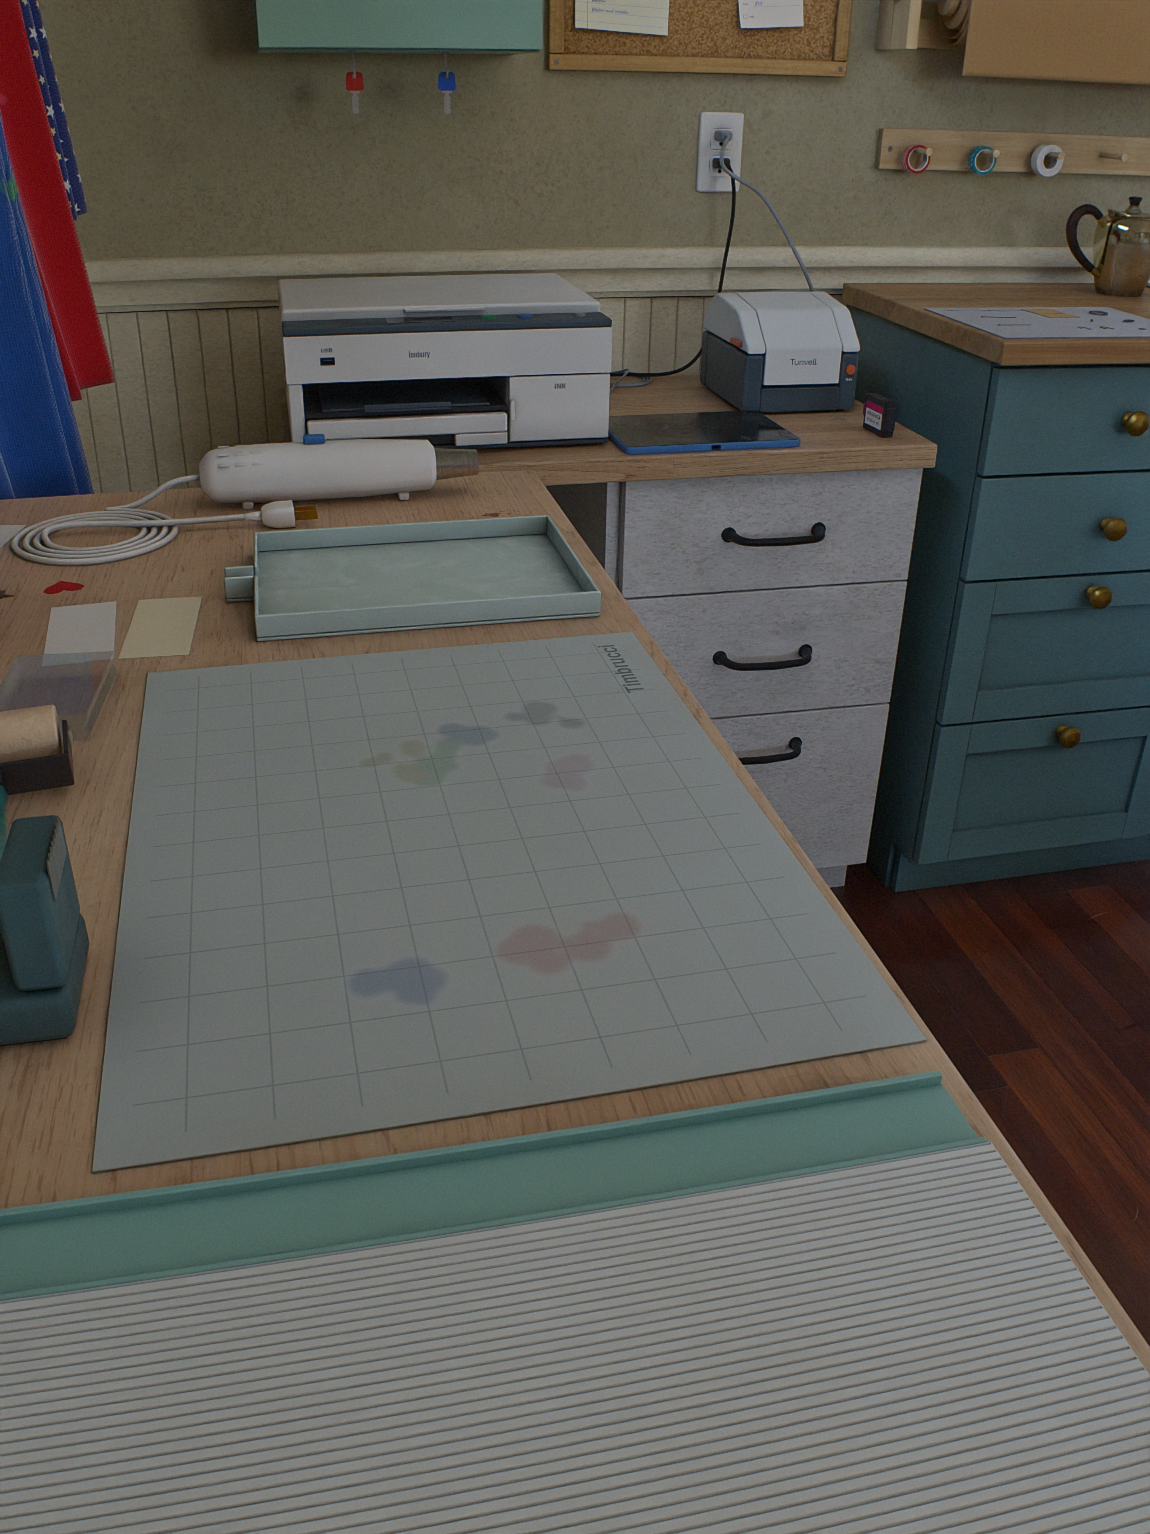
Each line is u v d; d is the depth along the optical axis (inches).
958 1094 15.95
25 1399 11.67
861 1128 15.21
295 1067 16.18
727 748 24.07
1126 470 68.79
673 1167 14.64
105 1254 13.39
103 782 22.63
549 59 70.37
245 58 67.60
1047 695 74.23
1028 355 62.91
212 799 22.07
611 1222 13.72
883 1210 13.89
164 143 68.69
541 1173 14.53
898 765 79.34
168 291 71.89
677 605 67.96
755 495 65.93
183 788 22.39
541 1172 14.55
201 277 71.42
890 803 80.95
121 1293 12.77
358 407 60.98
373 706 25.35
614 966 18.12
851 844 78.28
